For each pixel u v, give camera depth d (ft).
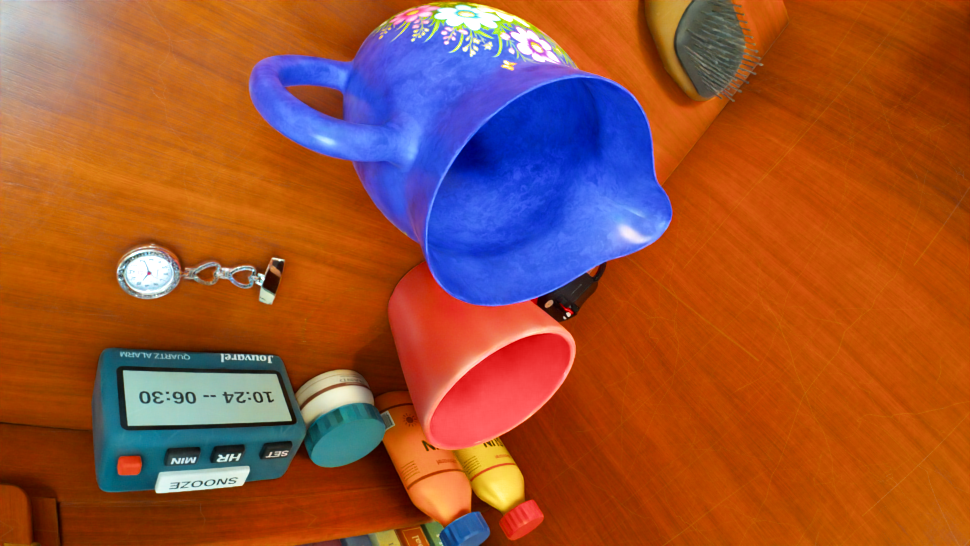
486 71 0.535
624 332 1.423
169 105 0.677
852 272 1.068
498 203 0.842
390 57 0.590
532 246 0.744
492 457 1.408
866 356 1.014
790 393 1.107
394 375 1.354
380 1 0.737
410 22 0.613
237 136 0.757
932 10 1.006
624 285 1.454
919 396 0.923
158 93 0.659
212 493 1.037
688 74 1.087
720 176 1.327
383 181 0.607
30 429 0.863
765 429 1.126
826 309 1.092
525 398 1.170
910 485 0.893
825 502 1.002
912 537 0.859
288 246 0.933
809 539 1.003
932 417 0.895
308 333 1.098
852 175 1.103
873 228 1.053
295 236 0.927
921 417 0.911
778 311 1.164
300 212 0.901
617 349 1.426
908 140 1.026
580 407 1.463
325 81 0.663
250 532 1.020
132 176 0.708
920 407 0.917
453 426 1.113
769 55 1.291
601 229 0.728
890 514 0.905
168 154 0.718
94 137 0.646
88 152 0.653
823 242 1.124
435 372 0.935
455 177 0.886
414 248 1.099
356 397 1.183
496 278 0.704
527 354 1.185
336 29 0.732
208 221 0.819
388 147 0.528
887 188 1.045
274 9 0.670
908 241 0.997
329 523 1.166
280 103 0.484
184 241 0.818
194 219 0.804
